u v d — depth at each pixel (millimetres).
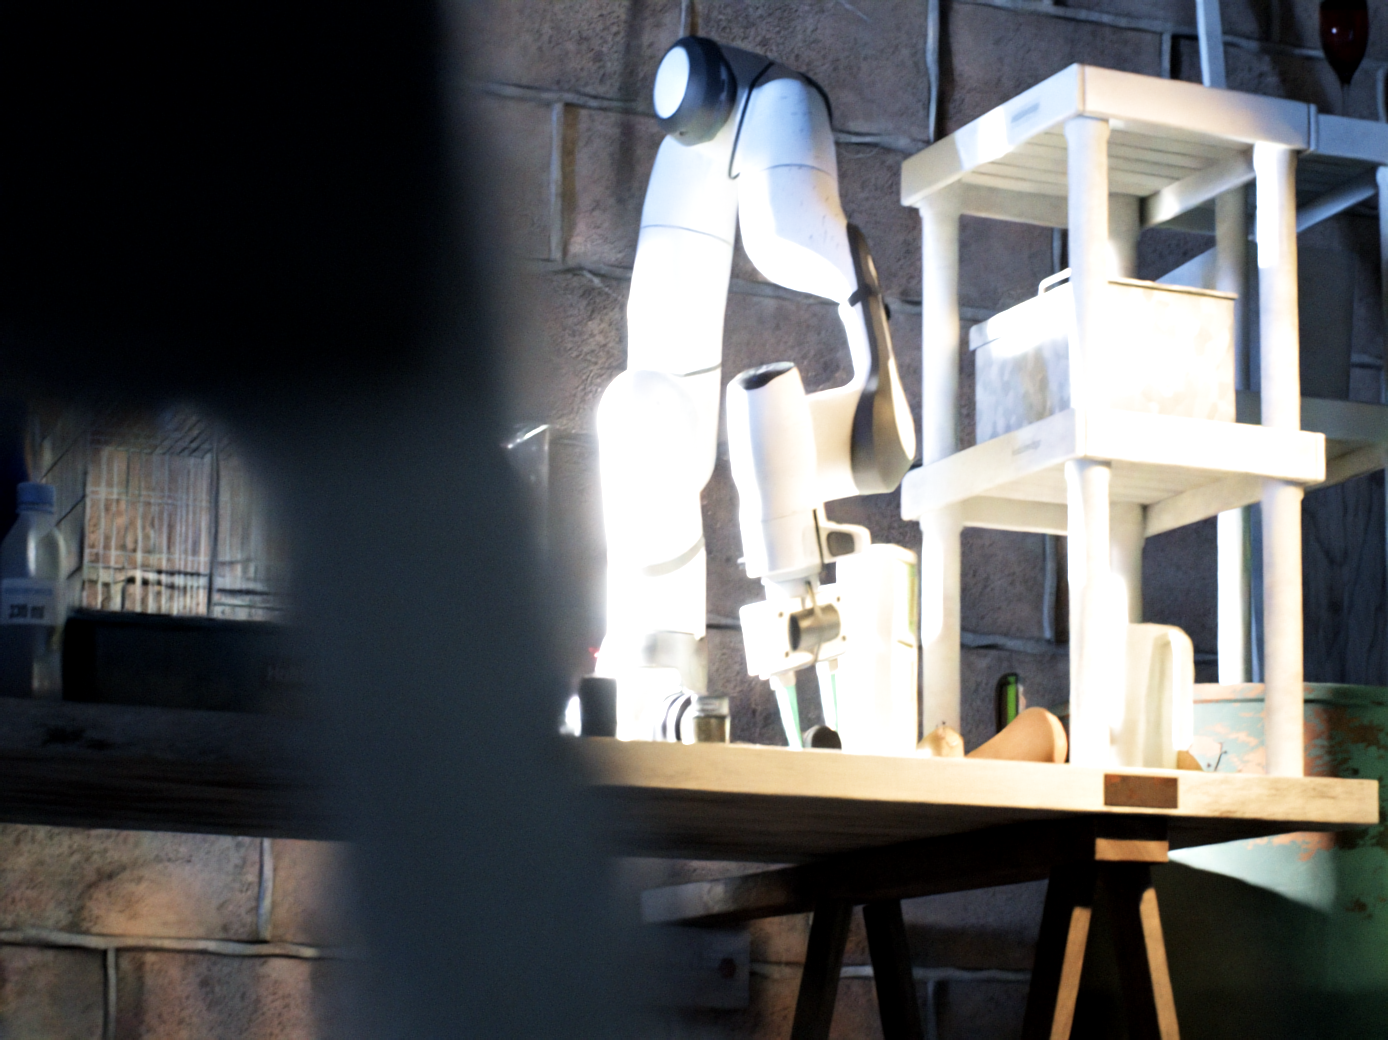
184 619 3240
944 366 3922
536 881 213
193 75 201
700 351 3893
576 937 214
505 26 4791
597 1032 214
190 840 4476
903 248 4994
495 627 213
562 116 4799
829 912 4103
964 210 4010
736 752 3327
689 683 3807
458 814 212
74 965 4395
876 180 4990
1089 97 3617
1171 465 3606
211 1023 4457
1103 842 3495
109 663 3233
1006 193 4035
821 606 3555
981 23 5092
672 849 4029
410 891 213
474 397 213
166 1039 4431
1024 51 5116
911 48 5040
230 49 203
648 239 3880
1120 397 3675
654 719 3544
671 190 3873
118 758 3104
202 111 201
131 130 198
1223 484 3858
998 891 4929
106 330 197
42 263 195
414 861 213
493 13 4786
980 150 3805
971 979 4893
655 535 3812
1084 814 3502
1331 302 4401
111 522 4485
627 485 3801
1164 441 3604
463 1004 213
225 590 3266
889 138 4999
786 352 4900
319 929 4529
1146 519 4016
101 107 197
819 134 3731
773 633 3517
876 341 3621
